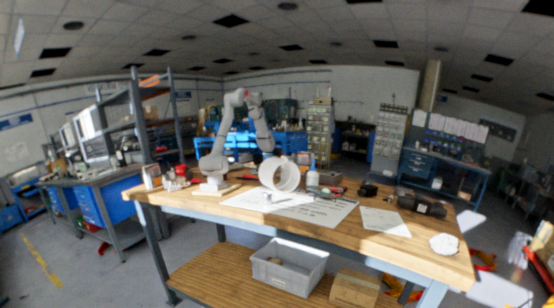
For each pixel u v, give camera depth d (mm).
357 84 5444
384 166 4564
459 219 3204
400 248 555
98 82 3903
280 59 5036
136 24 2071
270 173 789
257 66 5788
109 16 1650
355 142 6767
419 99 6572
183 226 2702
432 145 3551
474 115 5773
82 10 1332
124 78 4346
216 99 7513
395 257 559
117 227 2388
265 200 742
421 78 4903
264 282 1484
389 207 793
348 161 6567
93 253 2343
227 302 1355
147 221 1215
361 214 716
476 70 2973
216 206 789
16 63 1762
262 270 1427
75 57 2456
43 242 2811
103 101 1599
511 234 3019
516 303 1656
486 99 4719
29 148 3466
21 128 3079
